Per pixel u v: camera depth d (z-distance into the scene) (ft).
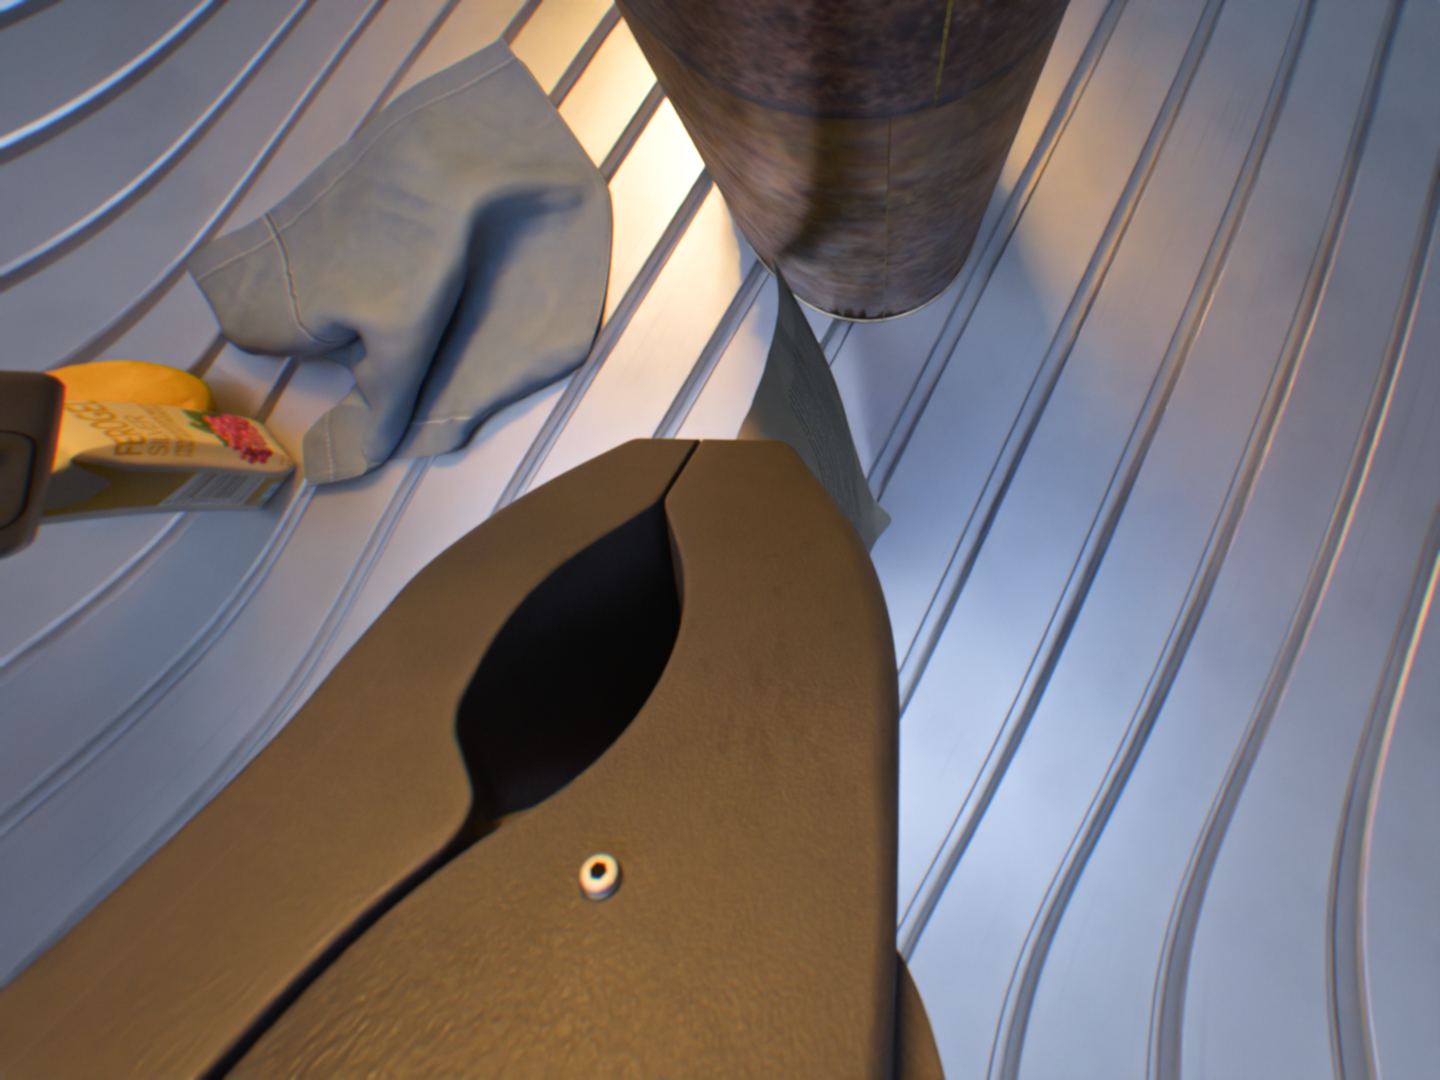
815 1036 0.166
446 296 1.247
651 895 0.191
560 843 0.203
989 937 1.058
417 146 1.365
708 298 1.348
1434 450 1.225
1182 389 1.273
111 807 1.167
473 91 1.473
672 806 0.216
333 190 1.419
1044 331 1.309
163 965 0.195
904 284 1.128
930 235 0.941
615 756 0.231
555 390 1.313
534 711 0.304
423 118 1.427
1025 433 1.302
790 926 0.185
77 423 1.003
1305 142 1.388
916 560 1.215
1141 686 1.151
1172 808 1.097
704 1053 0.165
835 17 0.480
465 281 1.348
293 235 1.400
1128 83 1.433
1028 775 1.123
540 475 1.275
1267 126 1.442
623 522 0.352
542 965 0.178
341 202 1.403
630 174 1.420
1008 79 0.641
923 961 1.053
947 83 0.577
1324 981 1.042
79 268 1.414
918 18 0.489
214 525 1.268
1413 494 1.207
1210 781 1.105
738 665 0.265
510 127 1.441
